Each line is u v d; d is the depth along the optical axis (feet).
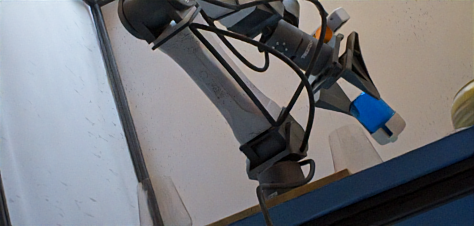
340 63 4.952
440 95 6.021
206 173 6.385
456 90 6.008
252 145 4.293
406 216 3.705
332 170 6.094
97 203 5.576
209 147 6.448
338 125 6.198
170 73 6.745
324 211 3.712
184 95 6.649
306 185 3.812
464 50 6.076
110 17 7.056
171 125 6.587
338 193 3.716
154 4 4.051
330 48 4.994
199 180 6.379
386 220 3.661
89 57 6.678
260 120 4.198
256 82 6.481
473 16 6.122
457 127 4.717
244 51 6.595
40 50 5.773
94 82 6.536
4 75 5.132
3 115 4.868
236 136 4.275
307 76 4.115
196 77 4.187
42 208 4.849
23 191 4.775
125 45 6.927
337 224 3.736
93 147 6.000
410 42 6.207
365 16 6.385
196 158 6.446
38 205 4.835
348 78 4.877
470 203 4.243
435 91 6.039
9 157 4.682
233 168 6.331
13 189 4.580
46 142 5.259
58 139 5.460
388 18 6.314
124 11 4.135
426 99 6.039
